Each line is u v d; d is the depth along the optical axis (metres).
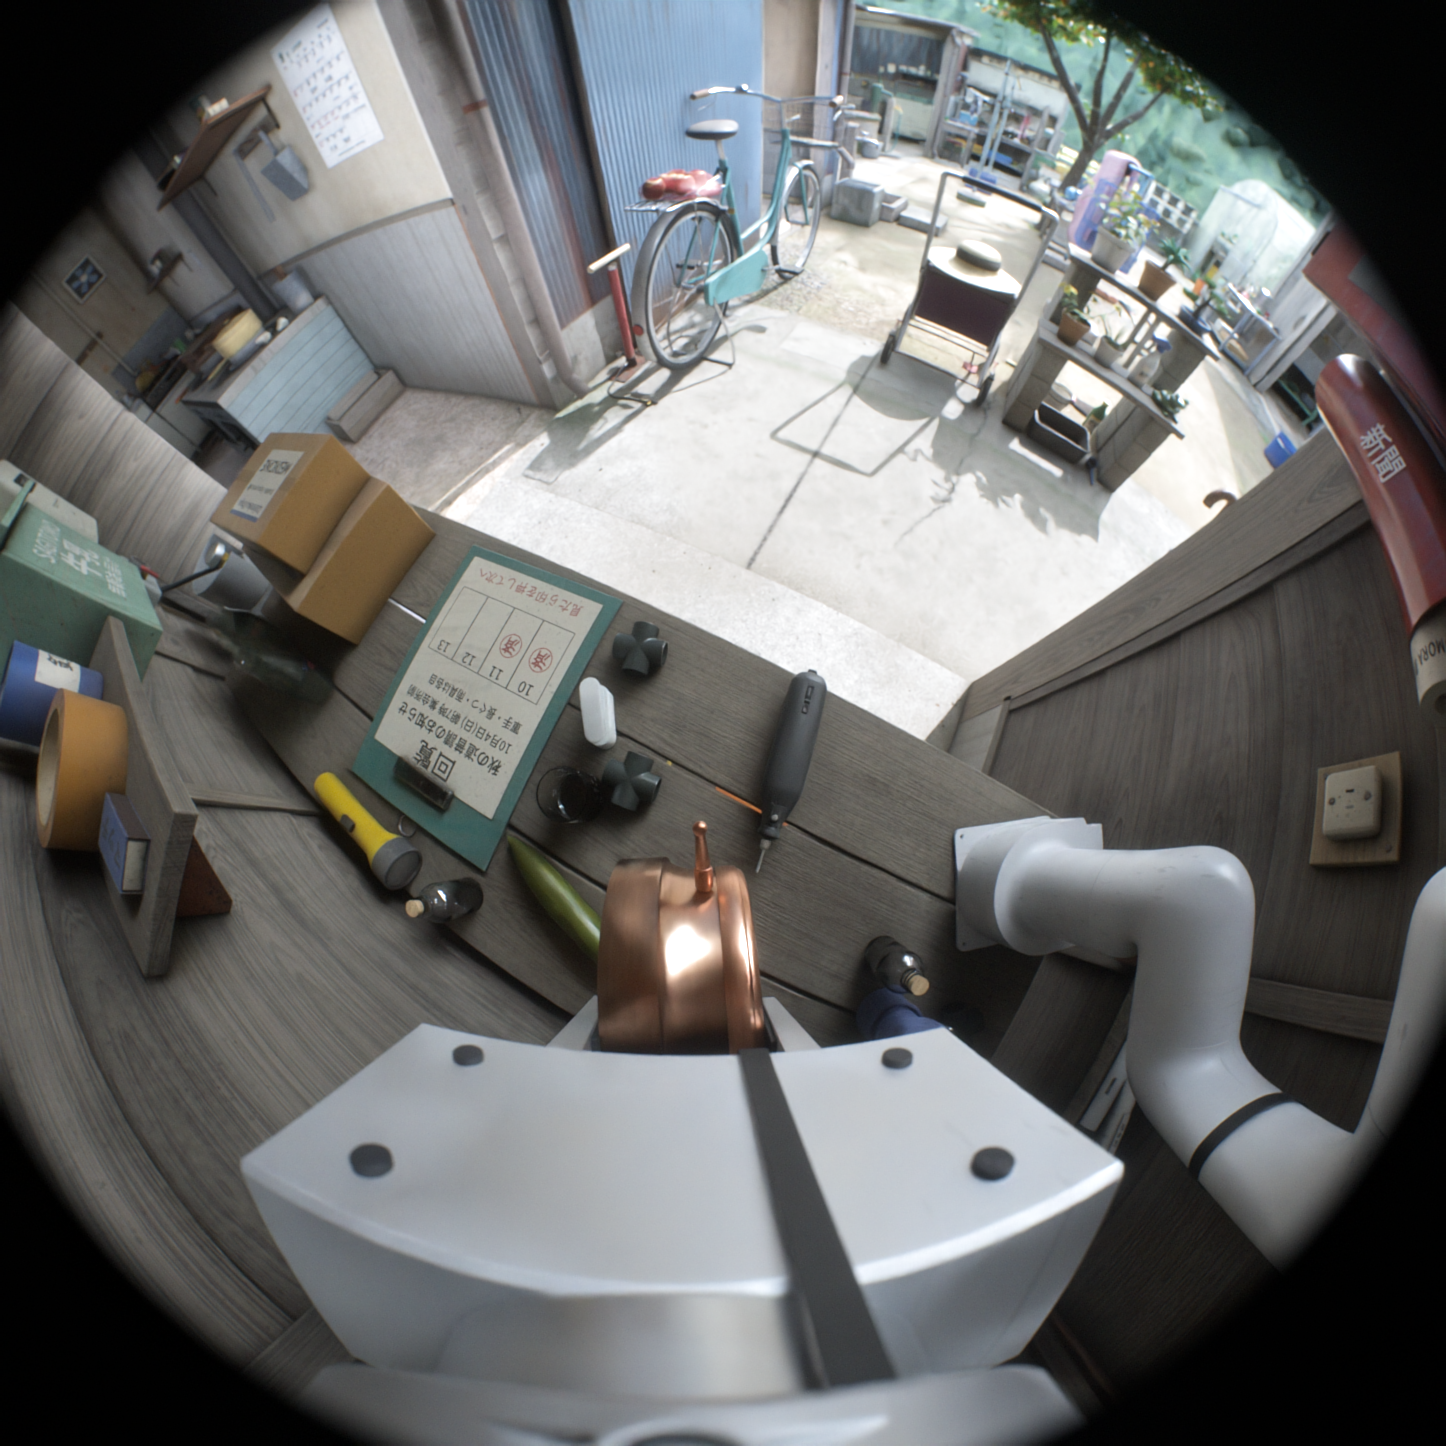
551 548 1.322
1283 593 0.221
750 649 1.207
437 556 0.522
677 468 1.371
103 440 0.257
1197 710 0.338
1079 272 0.758
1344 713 0.134
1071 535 1.256
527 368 1.298
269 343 0.989
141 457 0.354
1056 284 1.813
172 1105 0.067
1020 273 1.820
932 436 1.374
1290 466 0.191
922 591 1.224
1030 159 2.206
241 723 0.494
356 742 0.468
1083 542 1.248
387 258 0.851
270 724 0.484
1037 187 2.520
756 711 0.450
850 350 1.513
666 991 0.120
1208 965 0.124
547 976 0.397
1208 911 0.135
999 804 0.413
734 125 0.645
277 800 0.398
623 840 0.427
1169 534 1.251
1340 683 0.141
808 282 1.687
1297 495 0.187
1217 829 0.260
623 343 1.409
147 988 0.105
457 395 1.583
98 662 0.162
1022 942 0.311
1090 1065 0.264
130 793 0.131
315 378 1.296
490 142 0.467
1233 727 0.276
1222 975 0.116
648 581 1.272
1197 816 0.292
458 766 0.446
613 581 1.279
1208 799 0.285
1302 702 0.185
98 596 0.166
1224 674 0.305
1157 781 0.377
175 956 0.141
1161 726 0.400
